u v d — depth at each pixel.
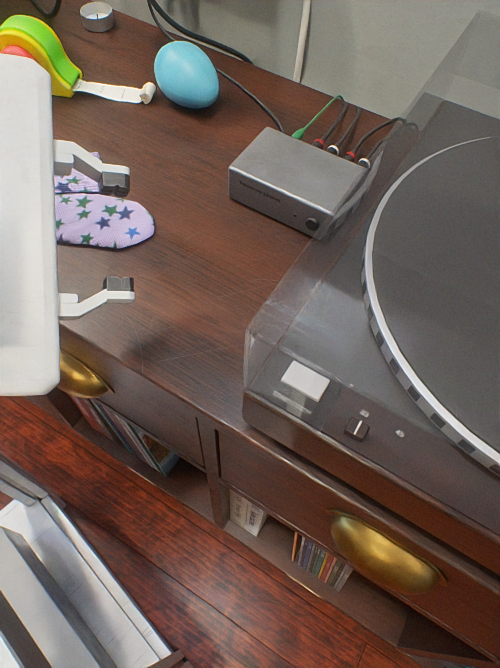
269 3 0.567
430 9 0.485
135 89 0.551
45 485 0.988
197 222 0.461
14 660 0.286
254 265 0.437
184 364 0.385
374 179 0.497
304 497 0.418
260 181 0.435
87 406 0.787
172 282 0.425
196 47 0.508
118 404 0.549
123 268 0.431
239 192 0.460
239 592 0.998
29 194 0.284
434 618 0.487
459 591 0.378
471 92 0.521
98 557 0.903
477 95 0.520
